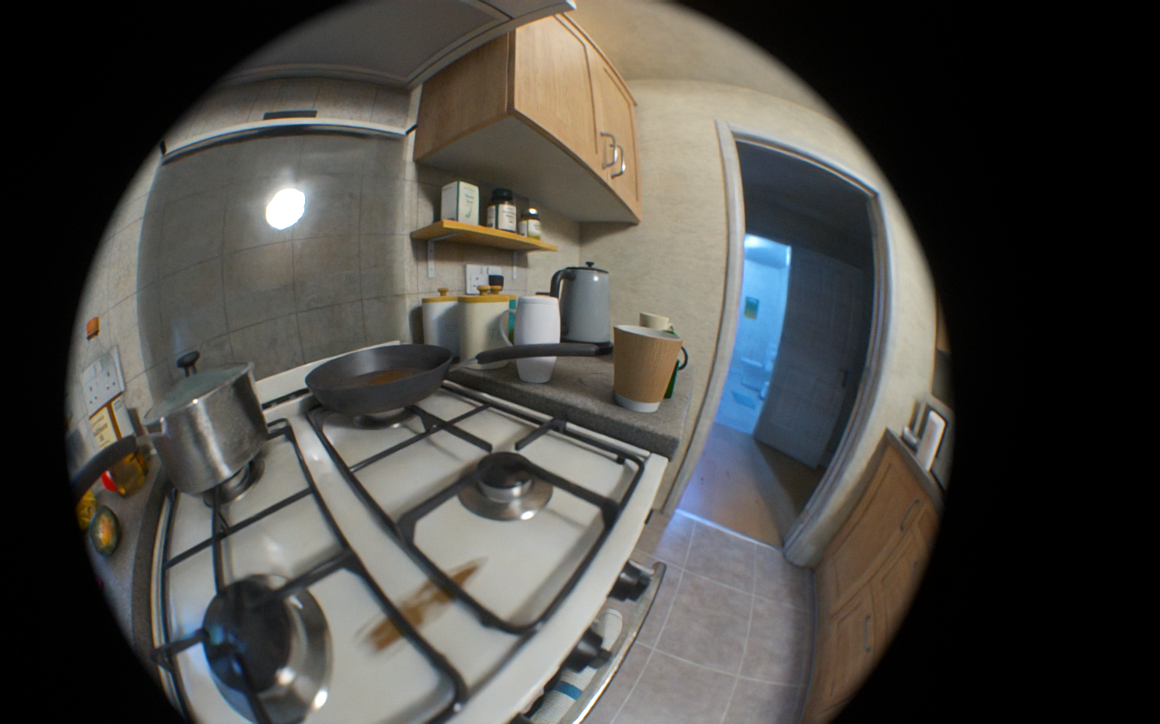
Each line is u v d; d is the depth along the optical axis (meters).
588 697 0.151
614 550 0.188
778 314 2.942
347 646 0.109
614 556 0.183
